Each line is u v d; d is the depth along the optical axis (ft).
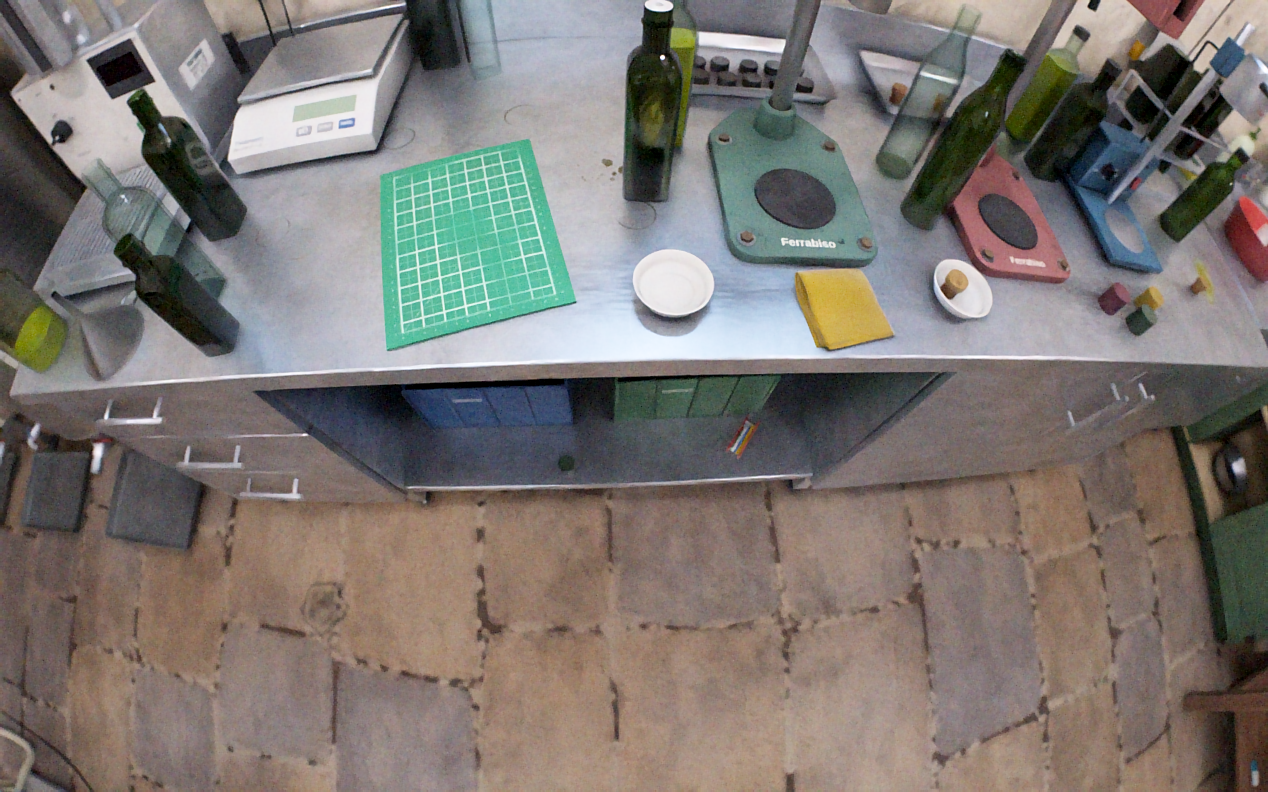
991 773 3.657
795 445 4.194
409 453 4.030
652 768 3.741
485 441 4.101
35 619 3.569
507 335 1.856
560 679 4.004
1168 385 2.510
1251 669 3.675
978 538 4.587
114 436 2.464
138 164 2.008
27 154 1.824
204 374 1.745
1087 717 3.800
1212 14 1.791
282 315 1.863
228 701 3.644
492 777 3.640
